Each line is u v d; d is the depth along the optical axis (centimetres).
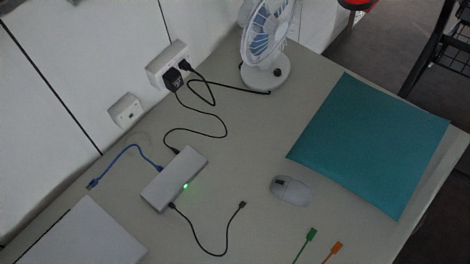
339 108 102.0
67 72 84.7
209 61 121.3
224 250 93.5
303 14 161.9
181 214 97.4
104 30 86.4
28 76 77.9
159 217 98.5
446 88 198.5
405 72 204.8
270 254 92.4
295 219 95.9
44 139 89.7
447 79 201.0
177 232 96.4
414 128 98.0
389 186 92.5
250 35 107.8
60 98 87.3
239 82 116.7
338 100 103.7
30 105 81.9
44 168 94.6
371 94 103.3
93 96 94.3
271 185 98.5
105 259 90.5
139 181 103.5
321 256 91.5
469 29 215.3
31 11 71.4
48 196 100.9
